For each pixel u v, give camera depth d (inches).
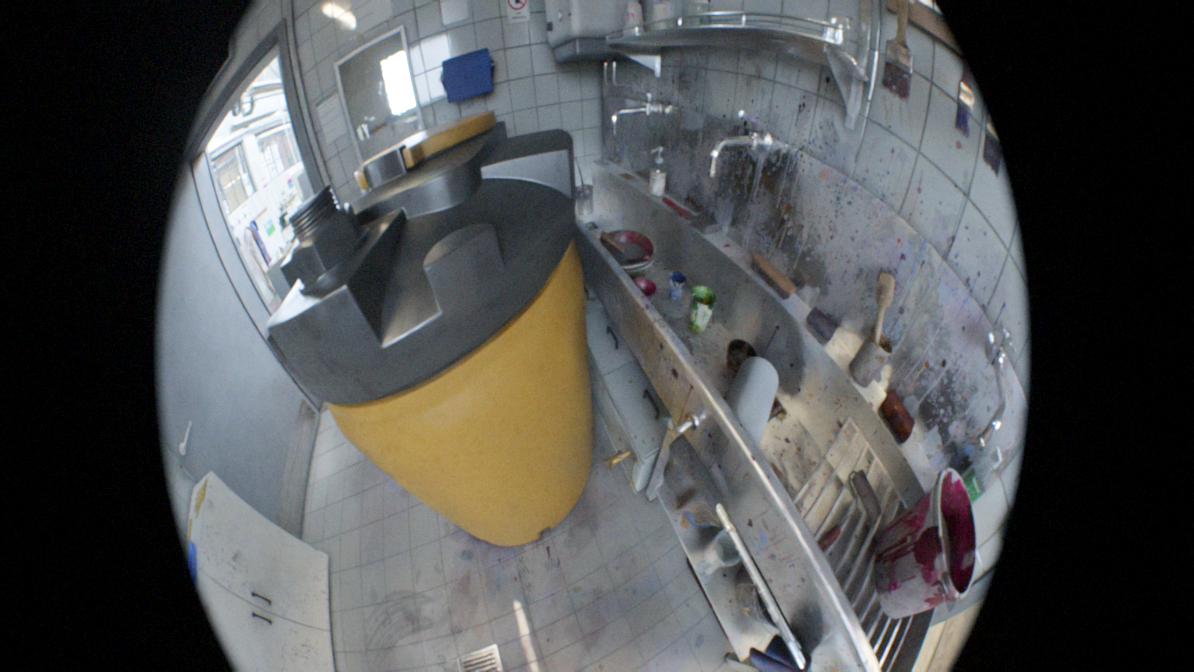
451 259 12.46
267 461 31.74
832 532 12.89
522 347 20.43
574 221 24.67
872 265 15.99
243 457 23.62
